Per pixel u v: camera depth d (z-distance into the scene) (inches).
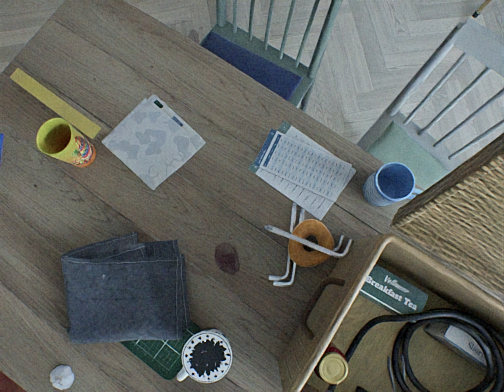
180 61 33.38
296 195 30.93
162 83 32.99
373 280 25.94
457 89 64.56
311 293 29.59
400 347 28.00
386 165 27.77
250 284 29.74
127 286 28.48
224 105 32.58
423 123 63.35
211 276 29.87
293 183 31.13
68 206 30.97
